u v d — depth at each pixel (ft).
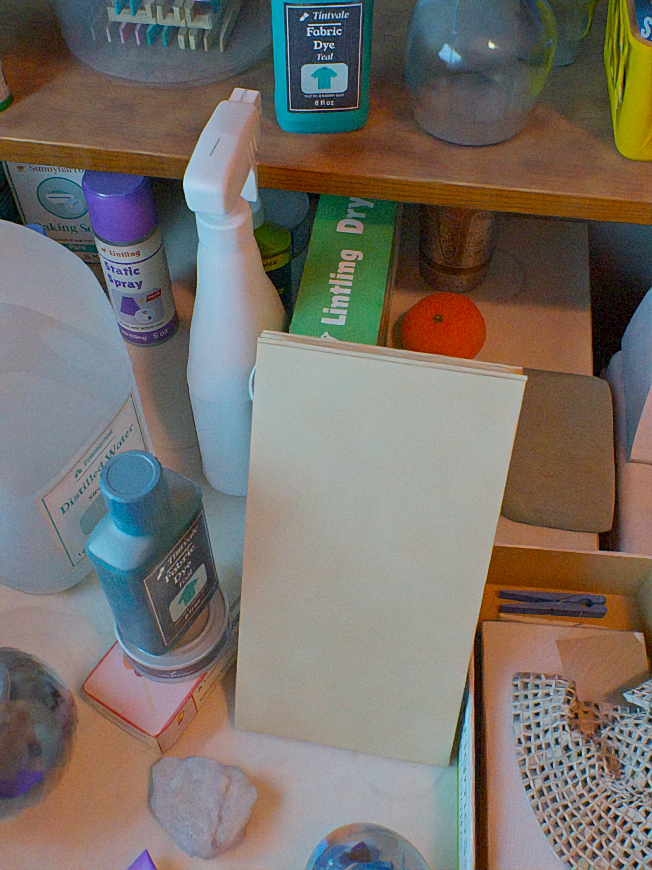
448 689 1.817
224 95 2.075
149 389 2.524
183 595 1.765
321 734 1.929
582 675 1.913
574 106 2.058
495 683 1.898
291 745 1.966
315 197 2.989
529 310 2.705
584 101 2.068
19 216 2.823
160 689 1.915
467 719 1.821
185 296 2.729
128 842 1.854
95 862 1.833
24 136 1.984
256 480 1.678
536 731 1.811
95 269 2.792
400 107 2.054
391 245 2.107
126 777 1.927
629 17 1.739
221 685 2.041
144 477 1.502
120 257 2.335
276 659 1.853
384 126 2.014
